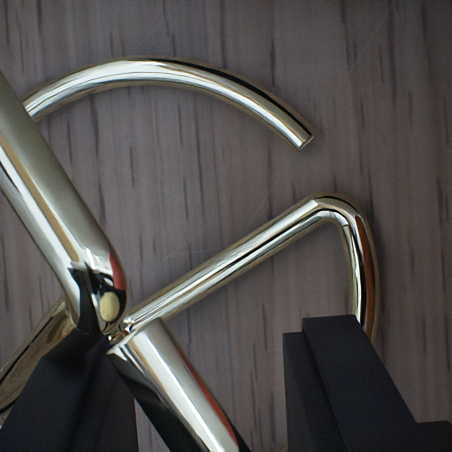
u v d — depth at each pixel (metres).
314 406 0.076
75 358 0.087
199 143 0.169
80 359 0.089
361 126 0.163
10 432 0.071
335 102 0.163
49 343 0.085
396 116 0.162
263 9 0.165
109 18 0.170
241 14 0.166
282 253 0.167
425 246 0.162
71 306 0.075
